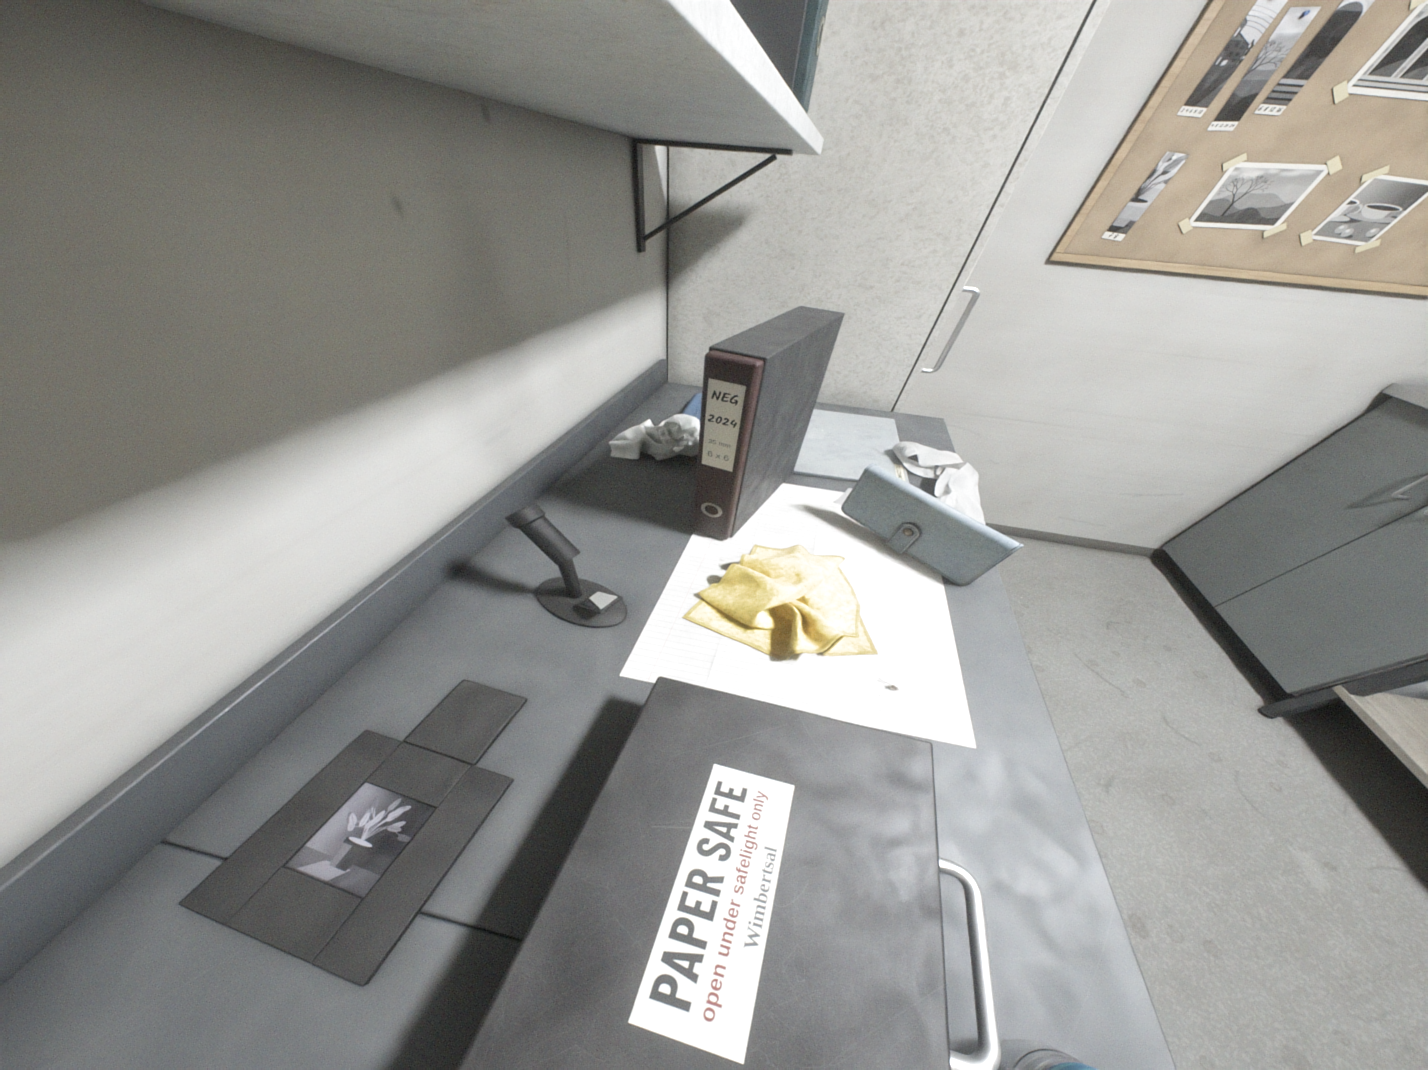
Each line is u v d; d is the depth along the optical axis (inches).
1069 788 13.32
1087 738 46.31
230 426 10.30
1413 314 42.28
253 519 11.31
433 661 15.29
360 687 14.36
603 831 9.68
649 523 22.30
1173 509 64.42
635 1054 7.23
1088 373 52.10
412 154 12.50
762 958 8.24
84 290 7.75
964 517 18.38
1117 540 70.97
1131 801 41.56
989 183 25.52
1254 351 47.15
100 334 8.06
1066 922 10.78
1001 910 10.88
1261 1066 28.87
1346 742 47.97
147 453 9.10
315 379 11.76
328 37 8.51
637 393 32.54
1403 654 41.04
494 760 12.86
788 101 13.35
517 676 15.05
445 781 12.14
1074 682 51.80
